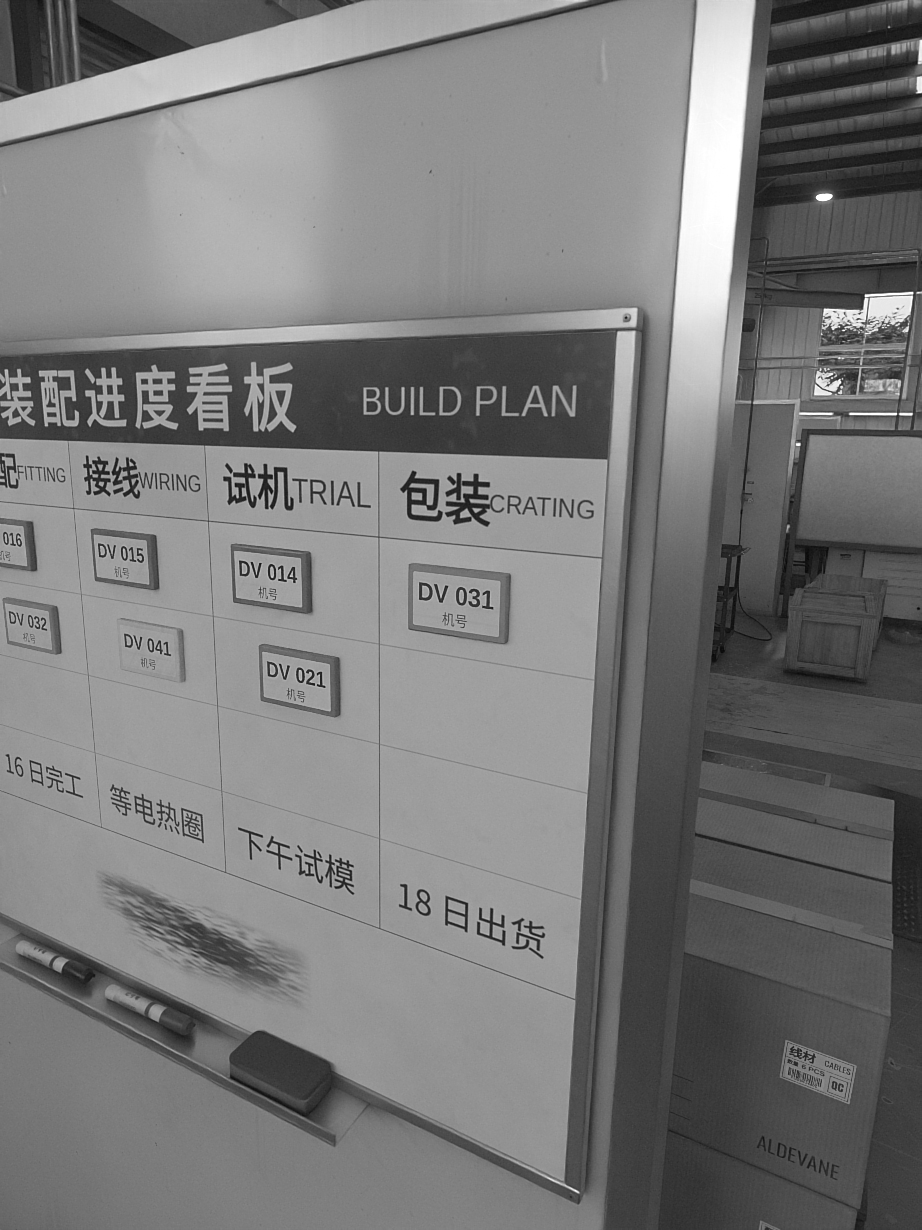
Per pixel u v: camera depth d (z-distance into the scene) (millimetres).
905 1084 2109
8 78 4565
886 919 1390
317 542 755
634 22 562
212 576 829
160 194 793
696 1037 1314
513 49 604
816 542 7323
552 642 658
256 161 733
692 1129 1350
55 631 961
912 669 5943
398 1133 880
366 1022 843
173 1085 1066
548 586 651
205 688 865
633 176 581
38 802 1057
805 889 1481
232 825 885
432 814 750
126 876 996
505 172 625
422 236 668
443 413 667
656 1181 758
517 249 632
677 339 582
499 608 666
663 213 576
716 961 1273
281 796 841
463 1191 850
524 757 691
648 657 638
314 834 828
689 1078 1334
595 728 652
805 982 1227
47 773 1035
